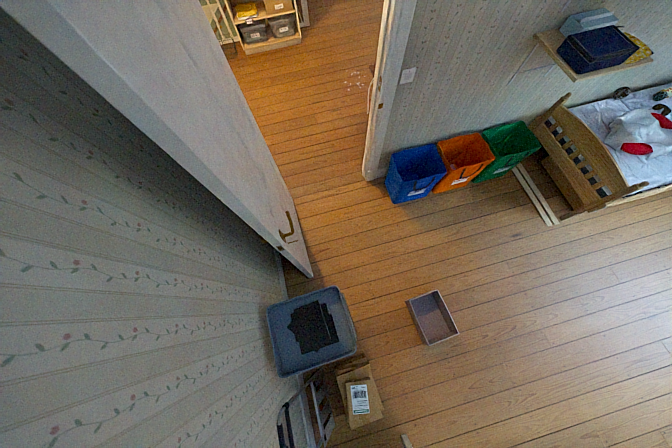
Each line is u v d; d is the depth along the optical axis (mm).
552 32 1305
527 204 2192
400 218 2191
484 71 1467
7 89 390
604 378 1696
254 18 2729
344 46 3065
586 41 1160
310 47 3083
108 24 284
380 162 2123
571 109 2007
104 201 514
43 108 439
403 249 2086
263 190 972
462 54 1312
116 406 427
